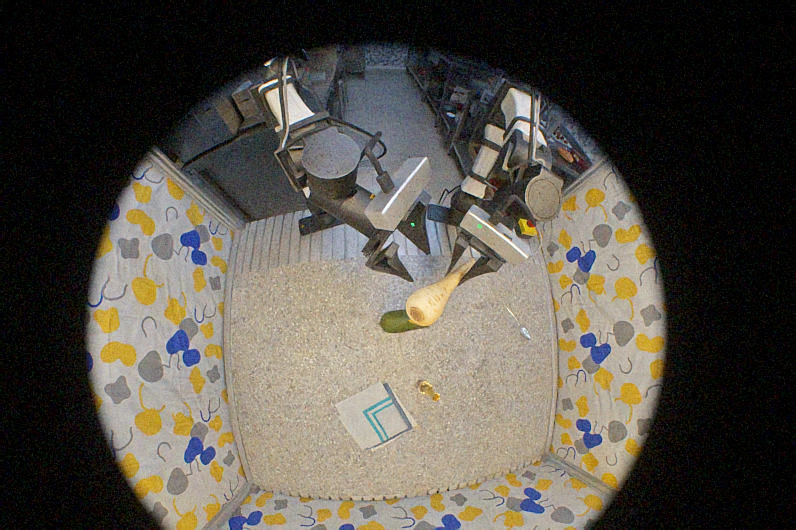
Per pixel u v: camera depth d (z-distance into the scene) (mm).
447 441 505
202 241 403
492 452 502
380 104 1572
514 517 301
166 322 301
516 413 511
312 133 116
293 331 524
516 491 397
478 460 500
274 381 513
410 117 1546
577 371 435
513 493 394
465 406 513
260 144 591
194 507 240
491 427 508
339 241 547
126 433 150
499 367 522
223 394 495
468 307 533
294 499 471
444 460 500
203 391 409
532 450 500
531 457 498
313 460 497
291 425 505
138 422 186
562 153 506
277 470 492
